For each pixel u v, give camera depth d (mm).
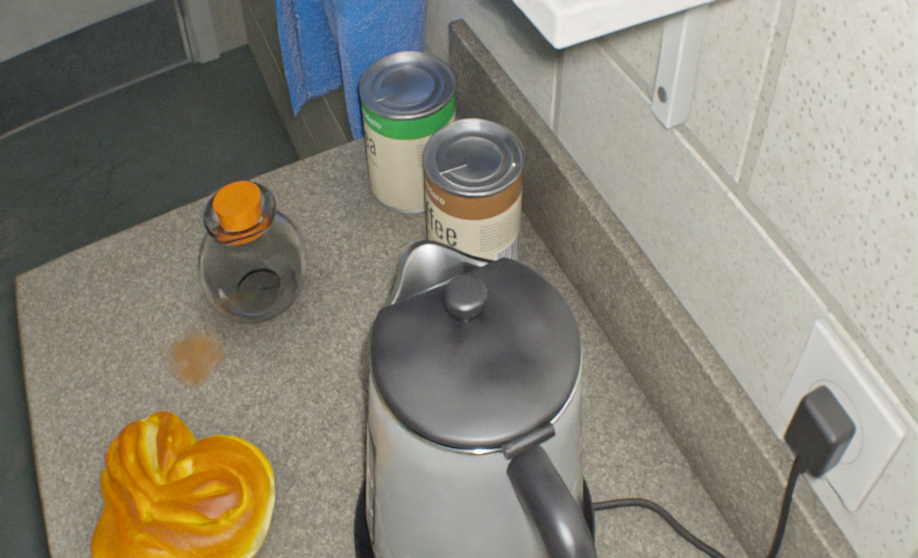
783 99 451
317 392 702
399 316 464
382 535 531
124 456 624
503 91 775
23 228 2136
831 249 451
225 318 752
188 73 2514
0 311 1961
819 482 522
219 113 2386
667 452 657
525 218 816
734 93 492
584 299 745
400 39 891
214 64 2535
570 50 672
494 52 818
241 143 2300
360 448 669
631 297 659
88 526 627
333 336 737
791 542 534
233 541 585
